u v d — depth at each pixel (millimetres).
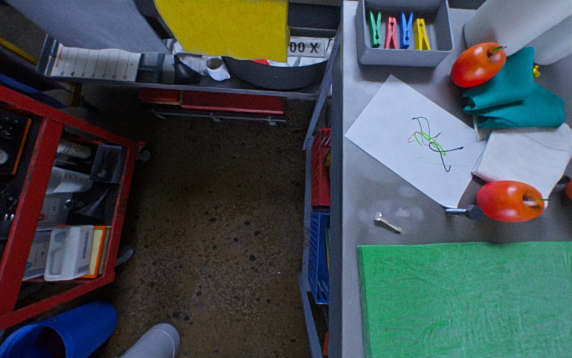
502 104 300
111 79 862
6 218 567
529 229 282
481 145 301
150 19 606
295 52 946
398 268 260
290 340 1000
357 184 285
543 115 290
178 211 1092
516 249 271
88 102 1096
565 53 302
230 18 531
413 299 255
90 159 953
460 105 313
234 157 1155
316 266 668
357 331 252
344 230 273
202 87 871
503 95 284
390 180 288
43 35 1254
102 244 851
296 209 1115
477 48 270
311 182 923
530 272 265
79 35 612
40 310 614
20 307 986
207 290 1027
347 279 262
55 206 849
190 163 1140
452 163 294
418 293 256
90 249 839
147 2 512
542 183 279
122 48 658
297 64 938
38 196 596
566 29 286
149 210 1087
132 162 952
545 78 327
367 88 313
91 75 862
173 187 1113
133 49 659
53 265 771
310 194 919
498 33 284
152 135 1162
